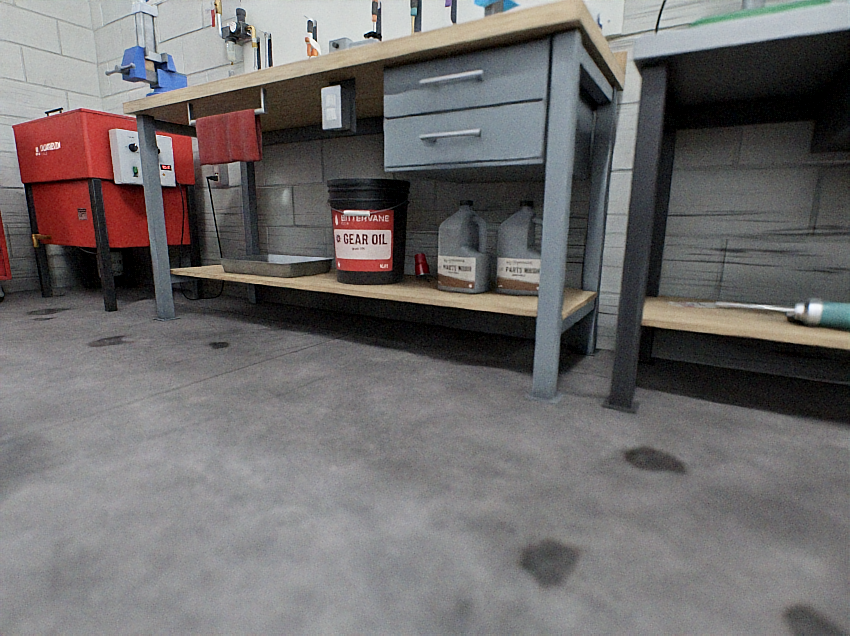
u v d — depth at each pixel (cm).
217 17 220.7
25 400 112.3
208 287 275.6
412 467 84.1
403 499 74.4
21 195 270.9
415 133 122.7
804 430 100.5
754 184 132.0
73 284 299.3
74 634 49.4
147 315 211.8
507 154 110.9
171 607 53.1
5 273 234.0
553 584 57.1
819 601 54.7
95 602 53.6
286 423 101.6
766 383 130.0
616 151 149.0
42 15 269.4
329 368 139.4
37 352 152.2
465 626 51.1
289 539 64.8
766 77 103.8
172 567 59.2
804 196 126.6
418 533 66.3
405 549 63.1
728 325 104.1
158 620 51.3
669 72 101.6
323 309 229.9
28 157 233.4
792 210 128.5
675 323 107.5
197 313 217.4
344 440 94.1
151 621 51.2
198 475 80.6
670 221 144.6
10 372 132.4
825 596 55.4
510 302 130.6
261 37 216.4
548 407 111.9
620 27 140.4
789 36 81.1
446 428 100.0
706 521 69.5
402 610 53.1
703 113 129.3
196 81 249.1
